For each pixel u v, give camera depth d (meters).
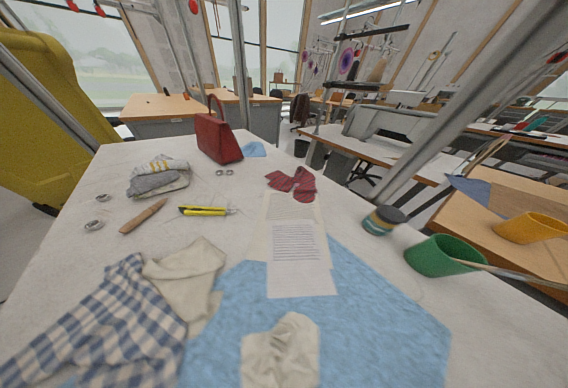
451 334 0.249
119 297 0.260
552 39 0.203
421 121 0.779
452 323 0.261
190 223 0.404
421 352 0.227
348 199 0.527
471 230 0.440
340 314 0.259
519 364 0.225
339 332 0.240
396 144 1.016
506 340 0.246
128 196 0.434
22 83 0.578
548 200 0.589
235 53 0.877
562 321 0.272
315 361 0.207
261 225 0.411
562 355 0.236
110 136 1.247
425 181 0.657
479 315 0.272
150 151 0.755
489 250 0.388
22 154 0.927
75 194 0.471
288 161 0.749
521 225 0.390
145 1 3.464
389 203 1.572
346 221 0.441
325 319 0.253
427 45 4.763
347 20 6.189
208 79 5.068
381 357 0.221
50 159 1.028
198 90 2.424
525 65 0.225
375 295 0.286
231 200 0.489
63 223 0.382
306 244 0.367
